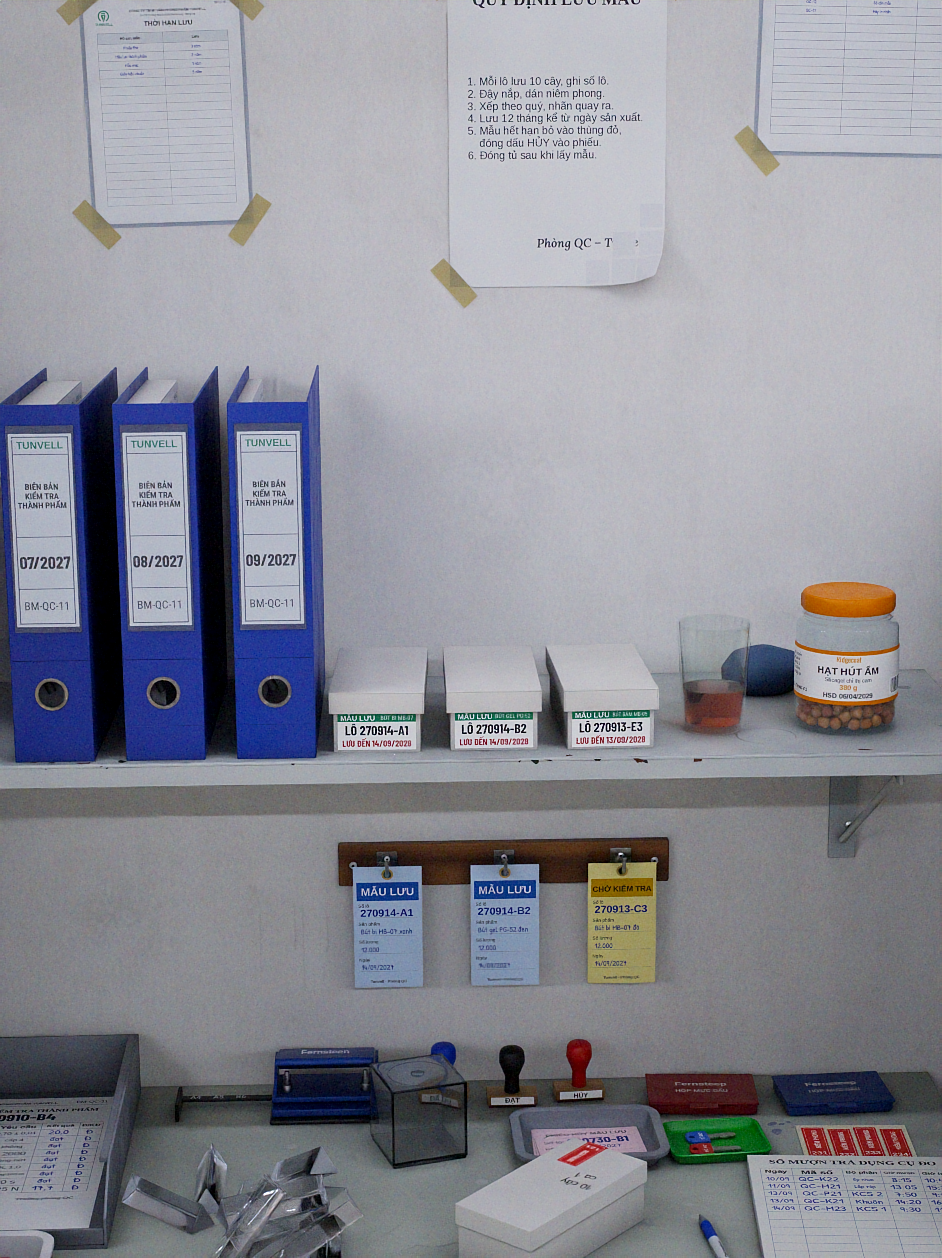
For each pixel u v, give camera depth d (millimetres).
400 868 2423
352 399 2350
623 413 2362
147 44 2267
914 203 2325
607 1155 2196
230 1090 2486
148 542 2065
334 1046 2500
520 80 2285
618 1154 2198
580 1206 2106
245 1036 2495
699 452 2373
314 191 2304
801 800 2457
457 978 2488
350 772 2109
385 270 2323
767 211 2322
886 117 2304
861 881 2478
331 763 2106
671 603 2406
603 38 2279
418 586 2394
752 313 2344
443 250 2321
